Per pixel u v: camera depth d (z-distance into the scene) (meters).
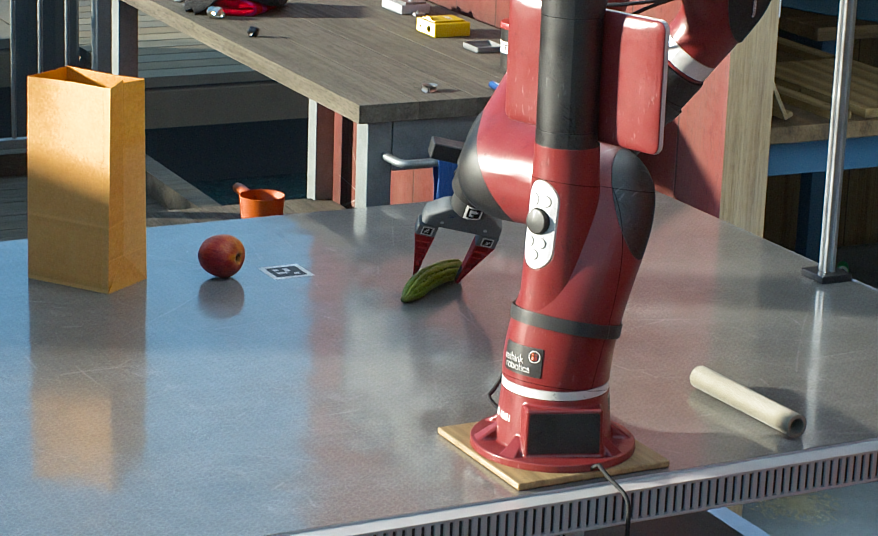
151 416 3.078
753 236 4.046
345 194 5.908
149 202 6.991
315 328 3.465
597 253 2.893
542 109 2.867
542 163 2.879
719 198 4.347
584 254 2.893
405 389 3.217
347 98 4.303
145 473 2.882
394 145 4.315
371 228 4.010
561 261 2.888
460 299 3.630
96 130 3.535
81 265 3.604
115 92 3.524
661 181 4.527
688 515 4.155
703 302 3.659
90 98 3.529
